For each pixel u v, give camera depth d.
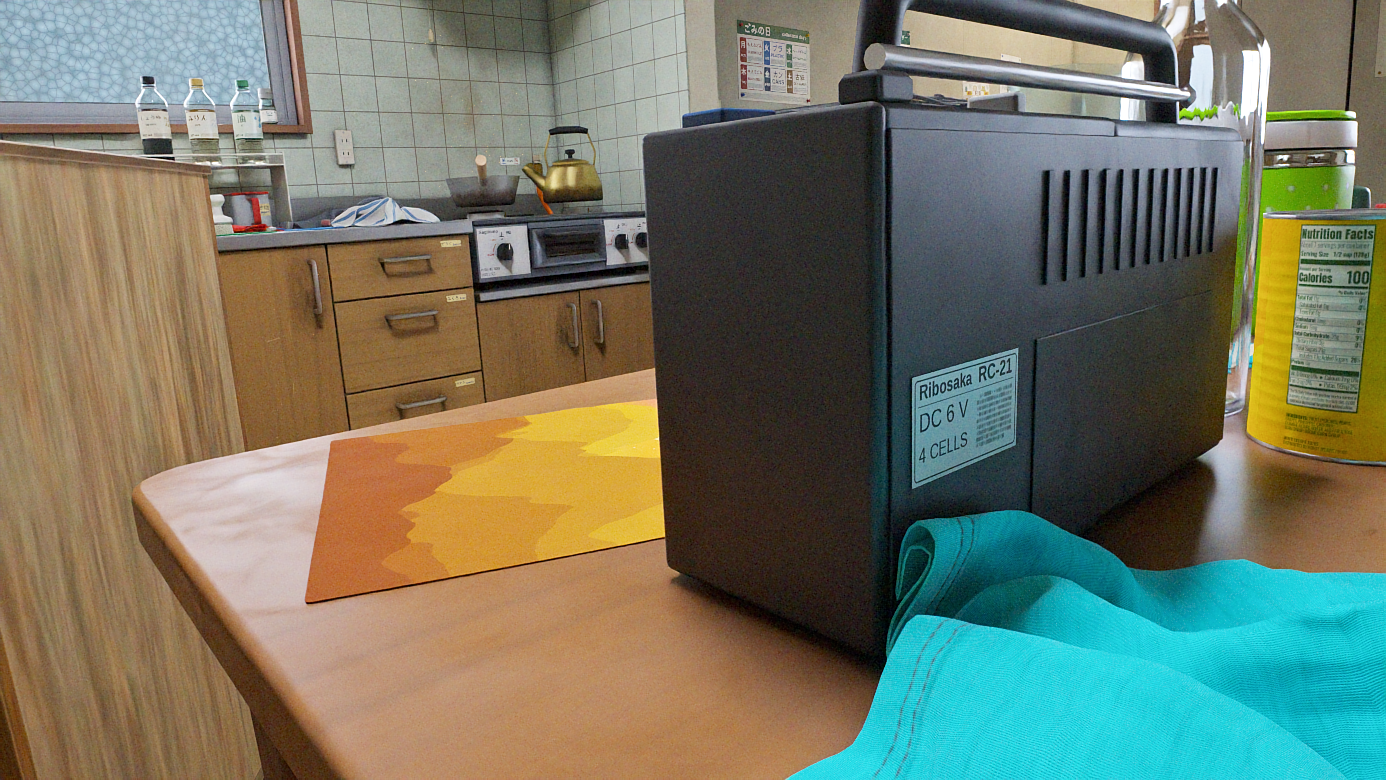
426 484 0.384
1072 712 0.145
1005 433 0.241
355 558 0.305
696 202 0.236
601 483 0.374
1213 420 0.356
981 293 0.225
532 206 2.846
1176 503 0.319
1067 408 0.263
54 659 0.725
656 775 0.182
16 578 0.685
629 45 2.526
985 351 0.229
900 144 0.195
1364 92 3.028
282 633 0.253
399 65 2.514
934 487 0.221
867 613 0.215
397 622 0.257
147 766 0.860
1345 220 0.336
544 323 2.316
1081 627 0.181
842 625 0.222
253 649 0.247
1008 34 4.625
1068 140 0.246
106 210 0.870
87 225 0.833
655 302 0.257
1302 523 0.294
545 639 0.243
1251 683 0.156
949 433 0.222
